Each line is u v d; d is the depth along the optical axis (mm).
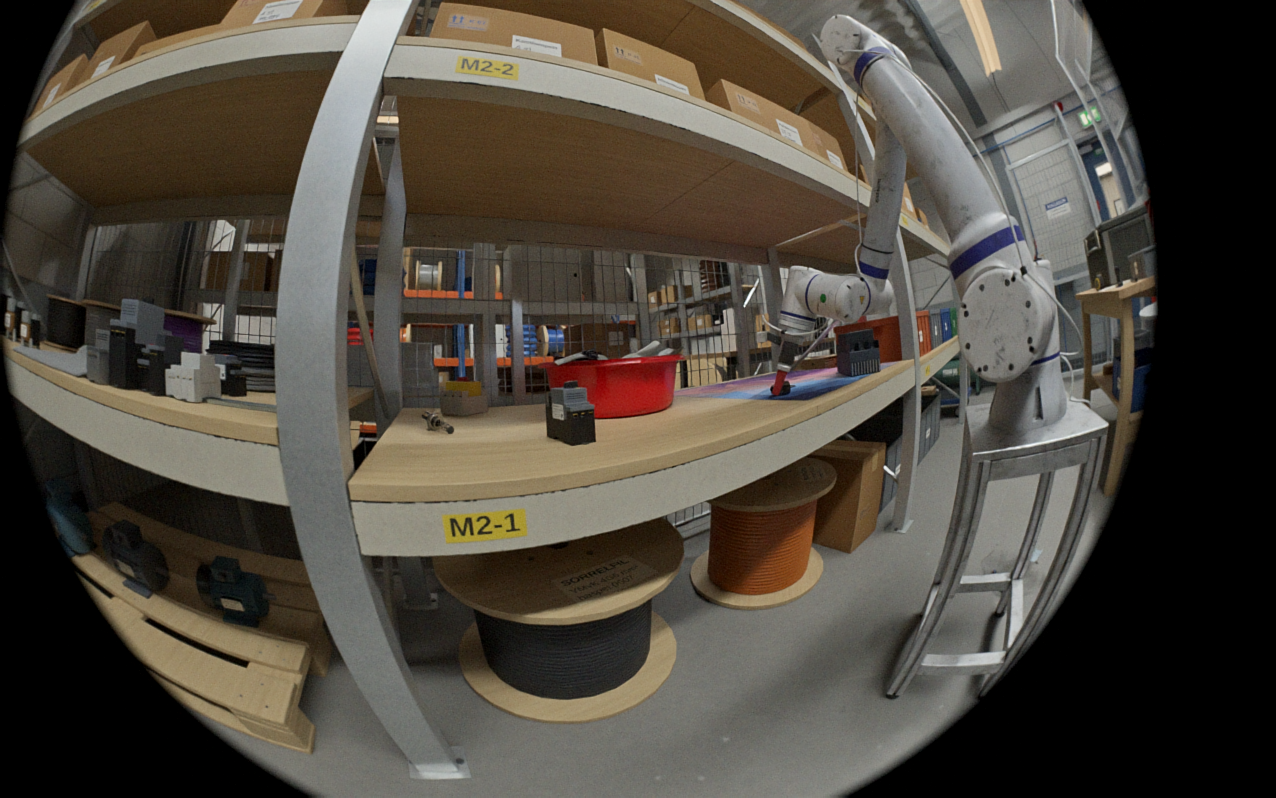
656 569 566
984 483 229
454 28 573
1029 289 187
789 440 559
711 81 1334
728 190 1034
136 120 315
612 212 1194
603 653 473
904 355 954
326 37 387
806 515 797
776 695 317
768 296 1654
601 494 414
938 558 492
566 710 382
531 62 515
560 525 386
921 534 673
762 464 523
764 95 1385
